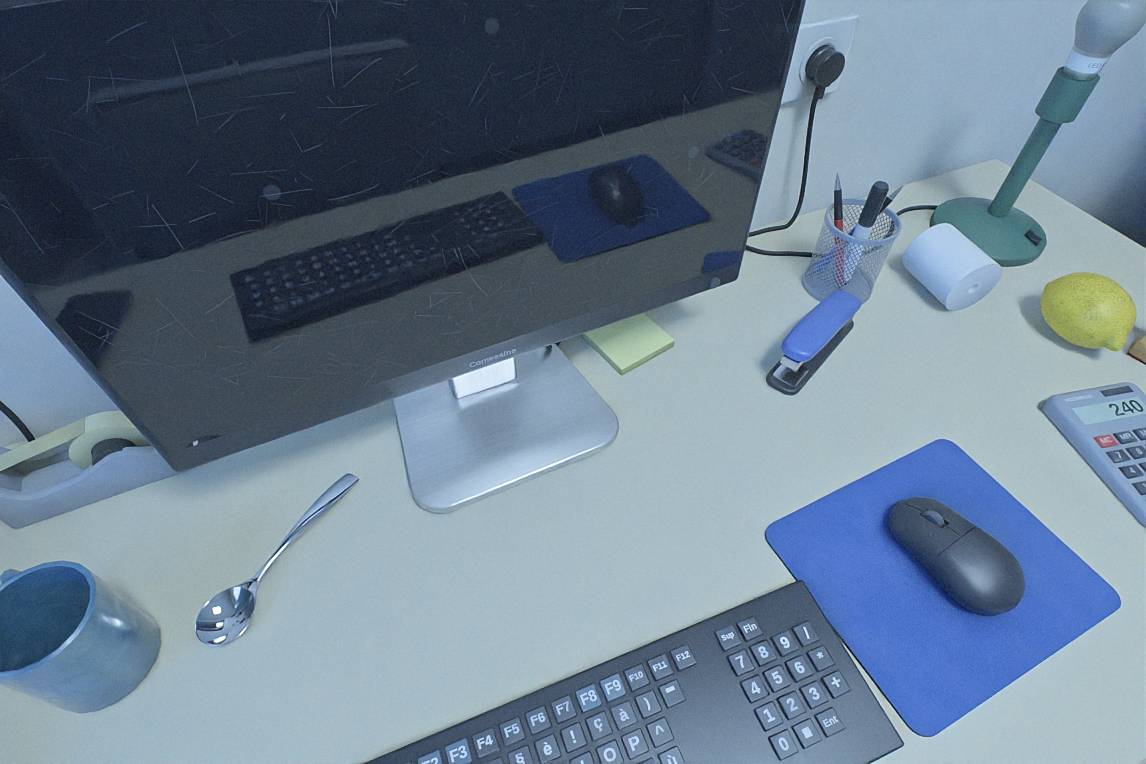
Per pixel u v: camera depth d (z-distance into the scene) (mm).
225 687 485
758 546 558
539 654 500
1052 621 510
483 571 545
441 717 471
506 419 637
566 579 540
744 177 548
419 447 615
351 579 541
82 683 439
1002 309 754
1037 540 556
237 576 543
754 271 803
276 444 633
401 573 544
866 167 891
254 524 575
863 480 597
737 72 469
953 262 719
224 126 345
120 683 465
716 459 618
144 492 598
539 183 460
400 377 535
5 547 562
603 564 548
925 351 710
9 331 572
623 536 565
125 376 422
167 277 389
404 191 418
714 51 448
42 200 332
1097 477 602
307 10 325
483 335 542
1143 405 635
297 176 381
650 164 493
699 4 418
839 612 516
